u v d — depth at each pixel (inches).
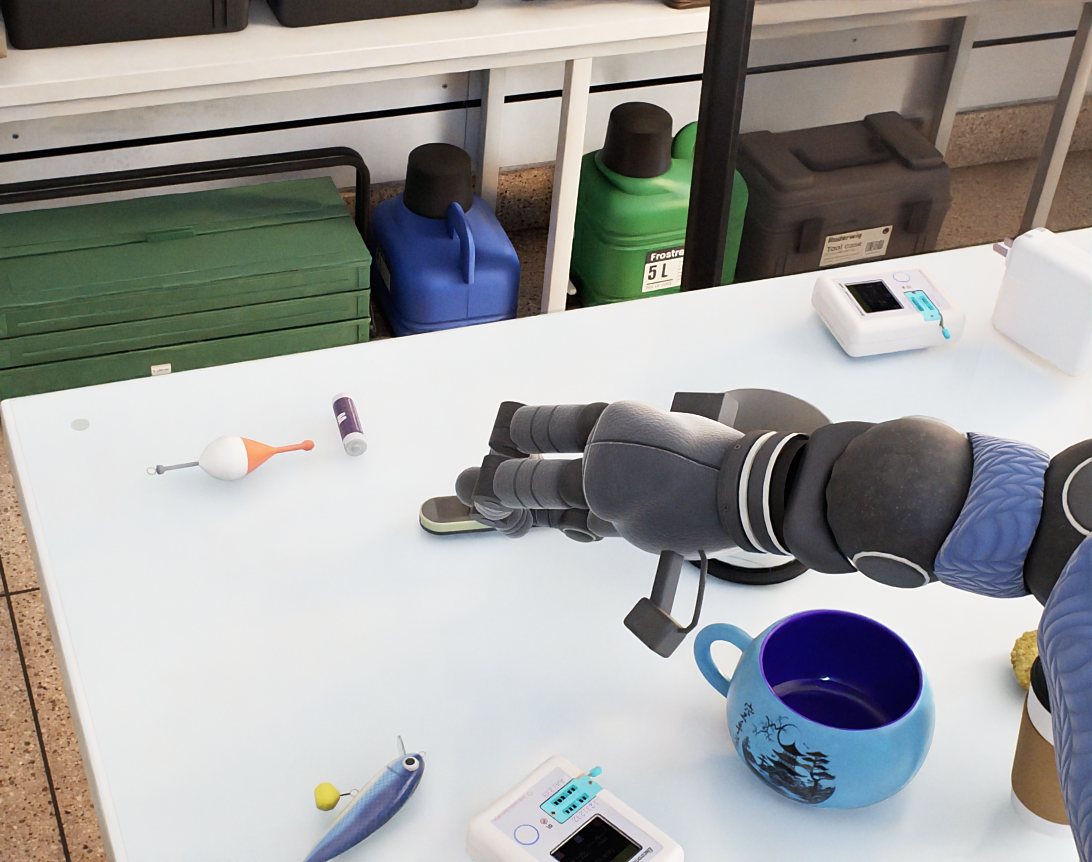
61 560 42.71
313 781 38.33
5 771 75.15
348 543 43.94
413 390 48.66
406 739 39.41
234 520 44.23
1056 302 50.40
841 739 36.93
